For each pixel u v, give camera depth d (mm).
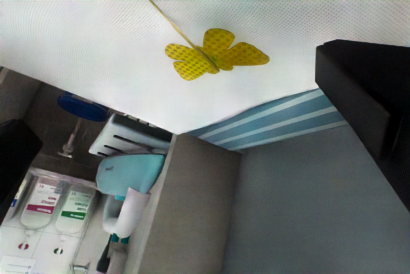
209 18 127
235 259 316
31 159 78
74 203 1398
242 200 343
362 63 51
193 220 327
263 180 321
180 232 317
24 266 1416
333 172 241
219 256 335
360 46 59
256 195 322
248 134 261
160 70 182
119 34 155
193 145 348
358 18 109
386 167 51
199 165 346
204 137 303
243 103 198
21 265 1411
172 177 325
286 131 233
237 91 184
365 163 219
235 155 377
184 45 150
